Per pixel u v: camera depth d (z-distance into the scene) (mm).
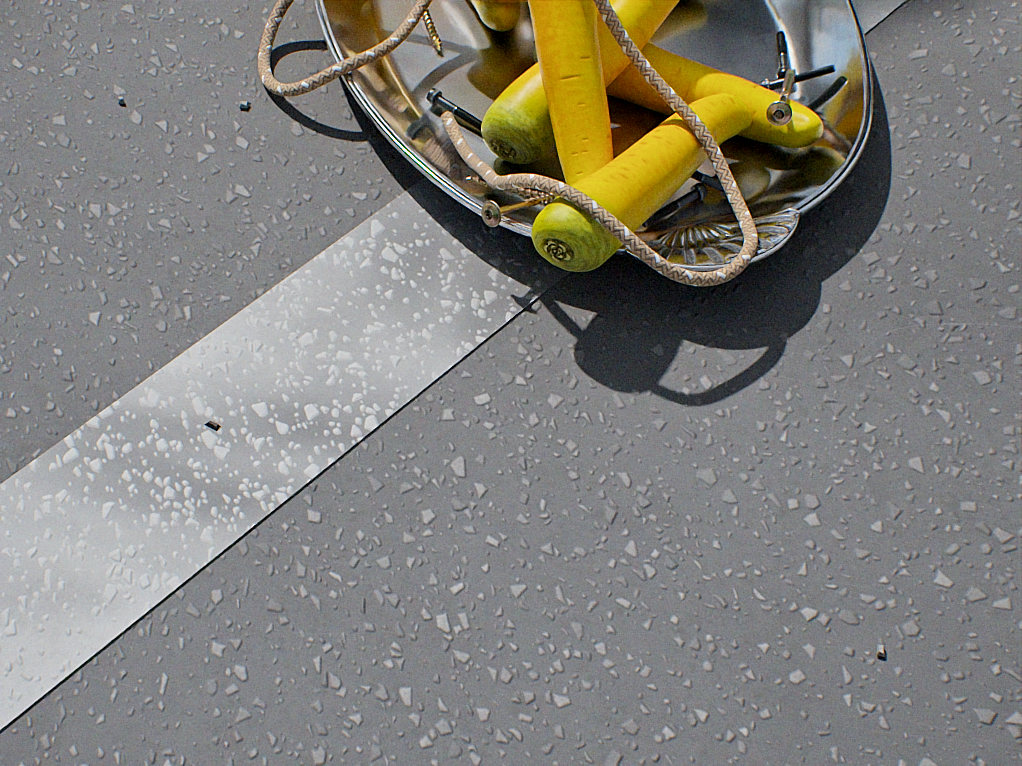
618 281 991
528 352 959
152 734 816
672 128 989
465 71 1089
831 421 934
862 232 1017
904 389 948
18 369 945
